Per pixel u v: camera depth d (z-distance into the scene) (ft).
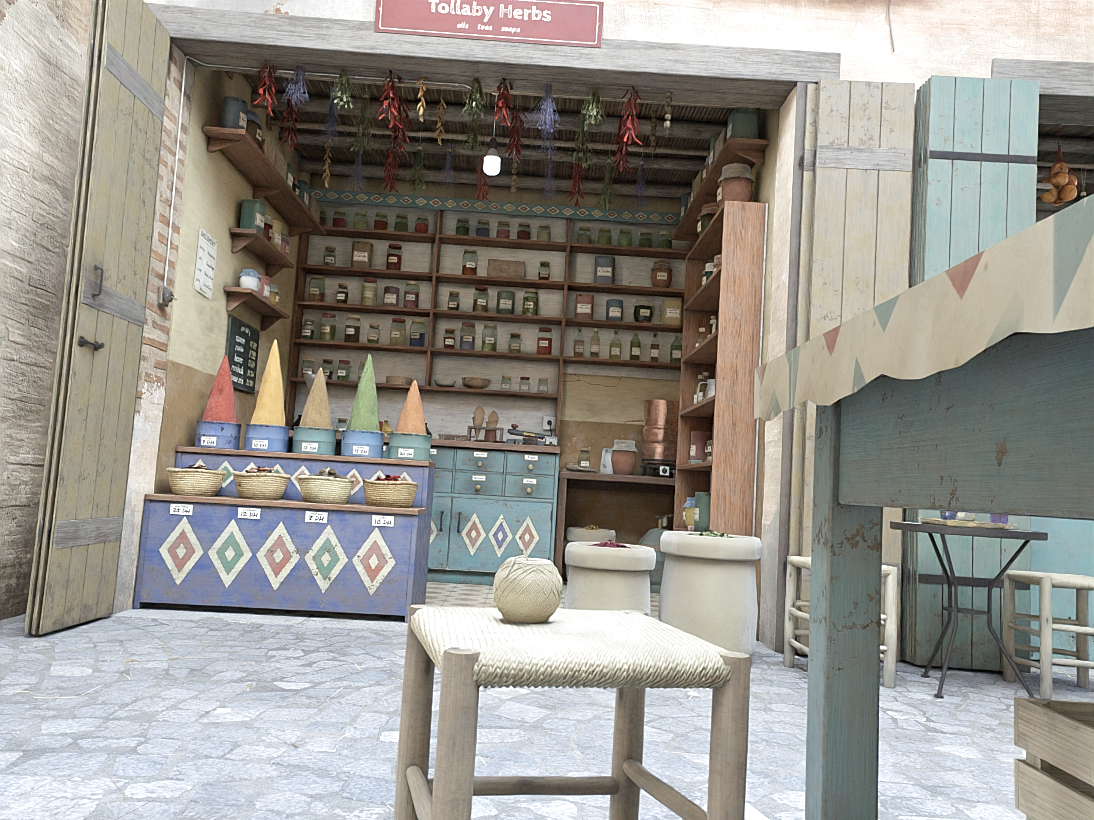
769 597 11.797
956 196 11.425
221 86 13.759
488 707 7.655
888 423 3.197
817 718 3.666
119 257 10.658
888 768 6.649
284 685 8.005
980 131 11.510
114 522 10.916
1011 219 11.421
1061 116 12.664
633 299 19.046
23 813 4.874
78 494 10.058
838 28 12.135
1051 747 2.899
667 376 18.912
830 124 11.741
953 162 11.463
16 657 8.641
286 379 18.214
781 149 12.575
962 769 6.766
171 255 12.324
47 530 9.639
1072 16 12.163
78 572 10.173
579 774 6.004
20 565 10.845
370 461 12.821
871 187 11.667
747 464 12.690
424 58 11.967
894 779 6.387
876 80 12.064
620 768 3.588
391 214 19.110
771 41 12.107
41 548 9.685
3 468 10.386
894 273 11.564
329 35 11.926
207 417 13.093
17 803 5.008
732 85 12.202
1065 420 2.159
